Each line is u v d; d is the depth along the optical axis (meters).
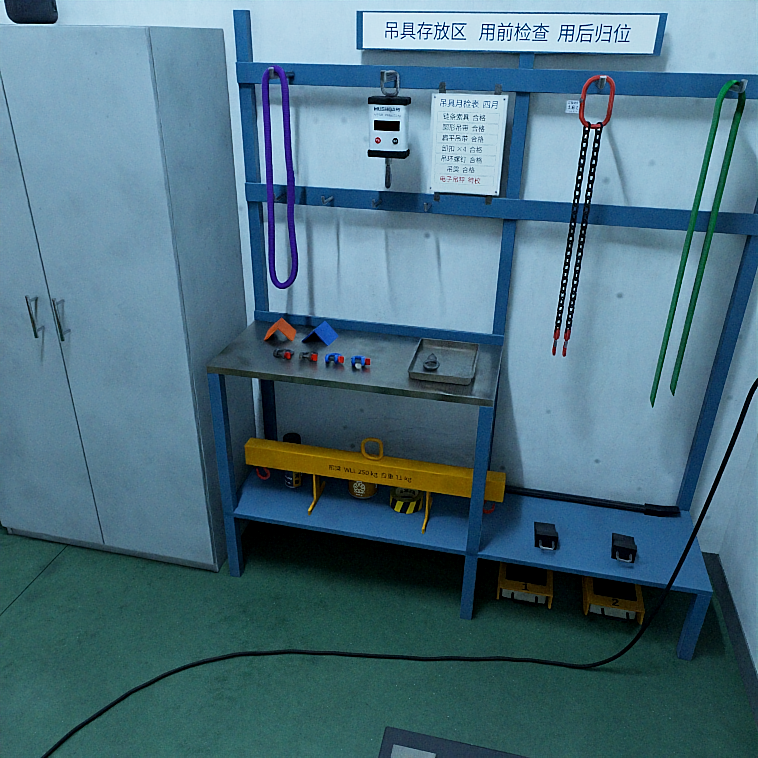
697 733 1.930
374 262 2.267
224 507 2.320
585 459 2.416
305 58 2.029
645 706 2.006
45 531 2.566
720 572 2.407
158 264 1.938
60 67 1.745
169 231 1.883
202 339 2.140
